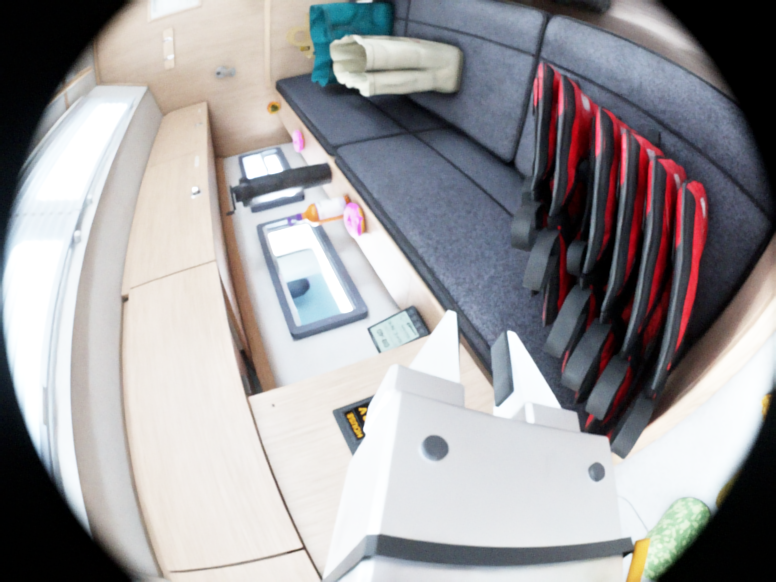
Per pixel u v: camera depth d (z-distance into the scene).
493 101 0.956
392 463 0.066
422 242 0.799
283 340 1.136
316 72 1.440
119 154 0.891
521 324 0.650
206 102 1.622
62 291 0.469
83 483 0.298
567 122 0.335
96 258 0.621
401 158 1.044
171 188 0.982
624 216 0.276
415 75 0.987
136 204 0.940
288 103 1.554
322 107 1.358
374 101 1.412
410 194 0.916
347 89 1.540
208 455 0.475
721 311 0.502
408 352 0.675
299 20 1.545
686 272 0.222
